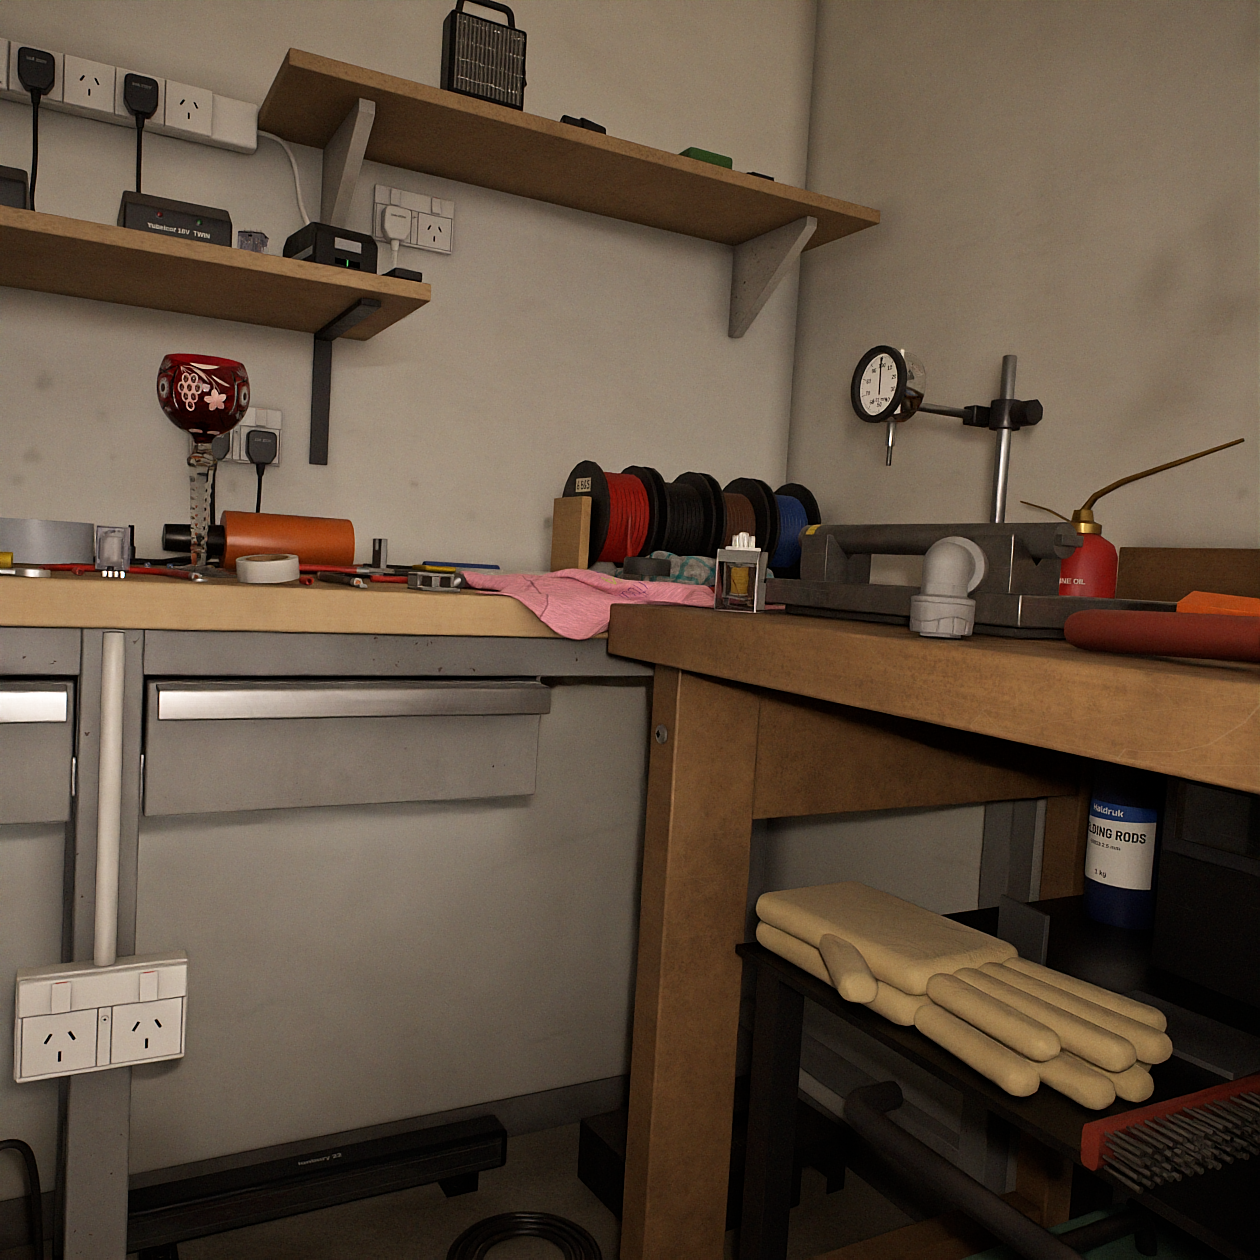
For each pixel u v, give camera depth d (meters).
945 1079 0.711
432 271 1.546
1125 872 1.035
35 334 1.315
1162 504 1.236
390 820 1.582
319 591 0.868
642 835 1.794
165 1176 1.466
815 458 1.803
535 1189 1.579
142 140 1.354
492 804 1.659
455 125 1.350
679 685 0.929
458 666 0.968
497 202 1.584
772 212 1.606
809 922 0.856
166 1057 0.839
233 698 0.841
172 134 1.356
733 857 0.971
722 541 1.612
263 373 1.446
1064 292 1.363
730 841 0.968
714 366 1.787
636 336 1.713
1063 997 0.732
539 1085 1.738
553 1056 1.747
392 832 1.585
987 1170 1.356
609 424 1.702
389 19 1.488
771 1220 0.917
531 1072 1.729
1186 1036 0.778
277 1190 1.417
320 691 0.873
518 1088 1.721
